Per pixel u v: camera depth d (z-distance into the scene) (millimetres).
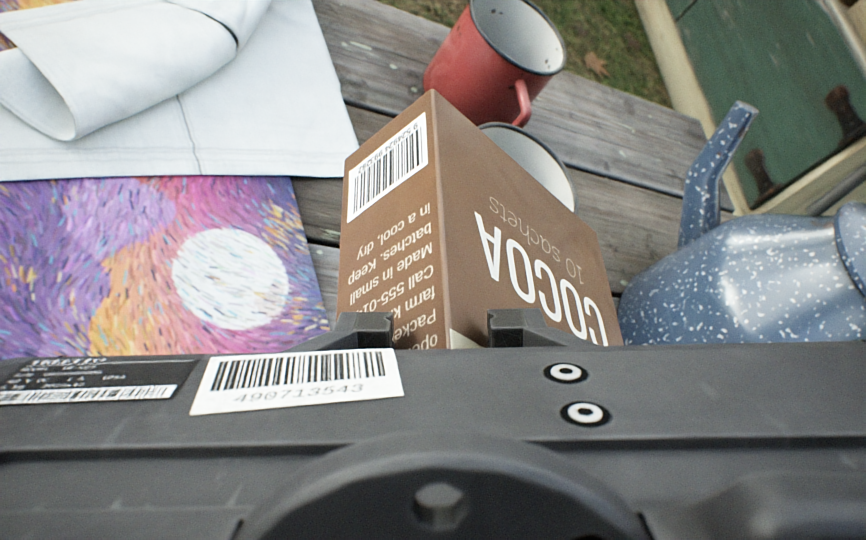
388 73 552
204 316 374
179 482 103
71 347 333
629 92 1892
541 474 79
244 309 387
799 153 1586
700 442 107
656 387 122
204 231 399
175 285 374
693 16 1930
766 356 133
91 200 374
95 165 383
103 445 109
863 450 107
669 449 108
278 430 112
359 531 81
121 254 368
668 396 119
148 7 445
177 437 111
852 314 419
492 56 500
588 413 113
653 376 126
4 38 396
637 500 92
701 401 117
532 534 81
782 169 1618
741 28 1779
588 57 1875
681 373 127
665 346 140
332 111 497
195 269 385
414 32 595
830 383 122
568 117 649
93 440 111
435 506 89
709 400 117
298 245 426
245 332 381
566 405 117
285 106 474
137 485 103
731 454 106
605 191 620
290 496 81
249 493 100
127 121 406
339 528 81
